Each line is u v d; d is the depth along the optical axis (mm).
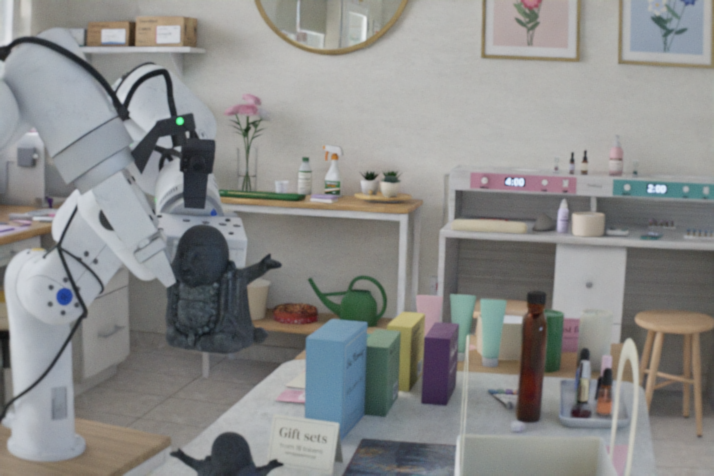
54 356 1453
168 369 4530
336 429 1412
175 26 4533
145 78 942
